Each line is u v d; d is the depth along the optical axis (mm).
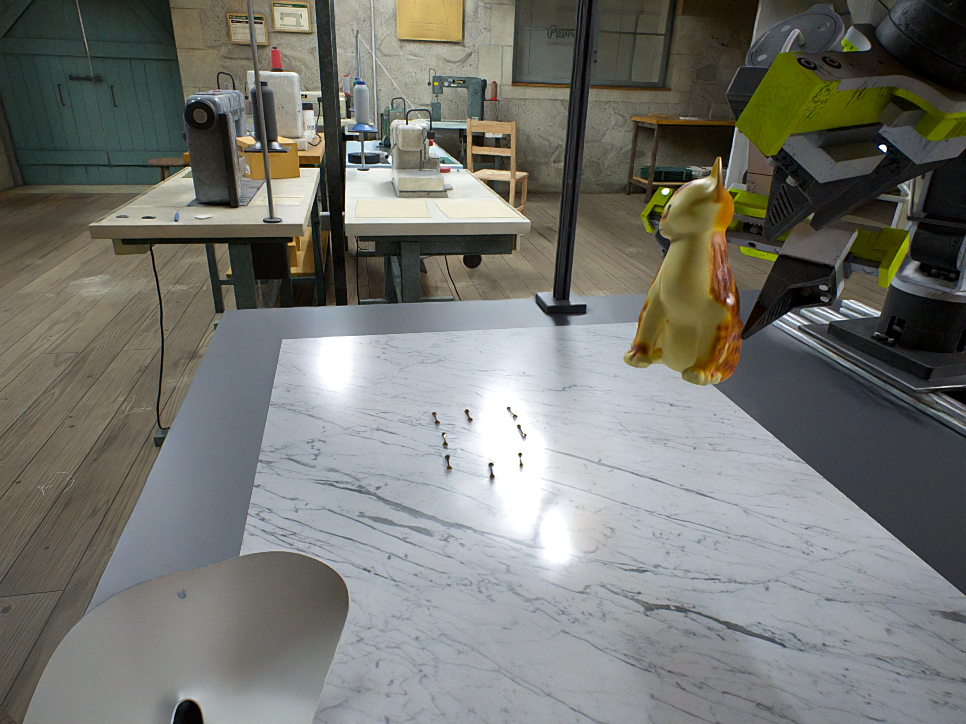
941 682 356
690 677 354
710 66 6821
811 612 401
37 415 2264
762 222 454
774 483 530
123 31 5984
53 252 4191
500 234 2036
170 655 339
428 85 5936
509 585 413
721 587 418
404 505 485
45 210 5352
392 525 463
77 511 1789
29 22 5815
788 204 319
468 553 439
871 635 385
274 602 366
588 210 6196
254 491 495
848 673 360
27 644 1376
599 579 421
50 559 1613
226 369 695
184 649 344
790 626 390
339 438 571
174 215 1888
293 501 485
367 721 323
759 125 255
